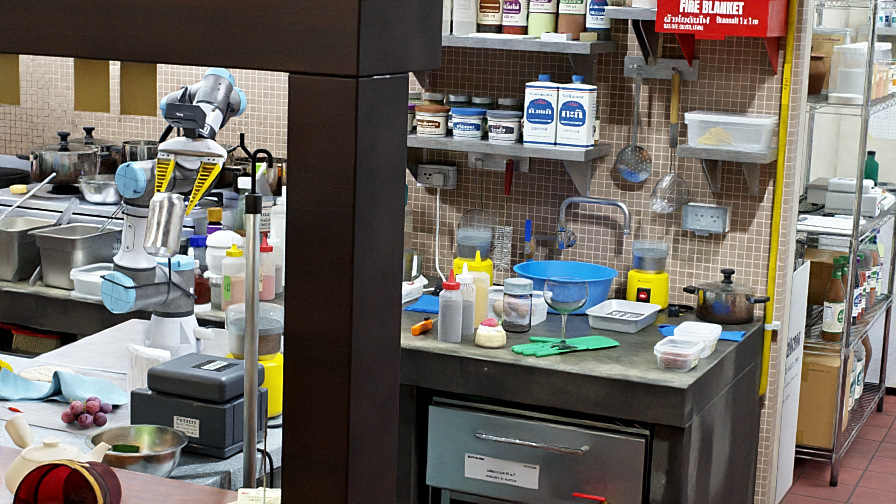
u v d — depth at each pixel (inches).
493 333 150.76
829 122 267.48
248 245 93.81
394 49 76.23
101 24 78.57
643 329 162.11
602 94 174.76
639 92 171.03
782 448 199.29
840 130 278.18
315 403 76.65
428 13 79.46
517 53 178.30
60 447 83.17
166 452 92.05
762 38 166.27
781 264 169.14
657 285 169.79
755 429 170.55
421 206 186.46
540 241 180.66
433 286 180.71
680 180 172.47
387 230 77.73
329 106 73.79
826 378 208.57
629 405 141.66
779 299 169.82
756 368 167.43
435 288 173.72
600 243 177.58
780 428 178.12
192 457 99.01
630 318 159.13
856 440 230.62
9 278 174.18
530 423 148.52
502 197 181.83
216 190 189.45
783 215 168.23
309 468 77.39
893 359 255.60
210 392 97.87
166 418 99.62
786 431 200.64
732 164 169.73
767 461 173.20
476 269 159.19
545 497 149.05
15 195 185.33
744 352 160.75
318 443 76.94
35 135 209.23
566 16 170.98
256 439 96.34
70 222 179.93
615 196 175.96
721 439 155.02
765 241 169.50
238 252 162.27
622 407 141.97
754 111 167.83
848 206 223.17
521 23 173.66
